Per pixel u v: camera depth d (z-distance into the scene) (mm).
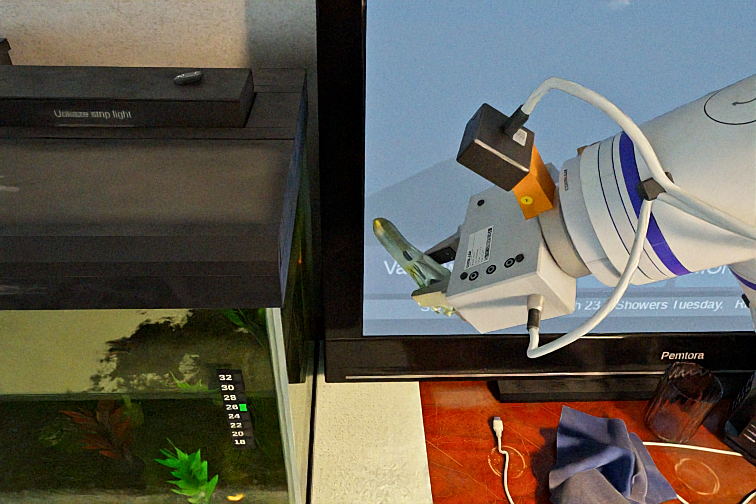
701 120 291
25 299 334
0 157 392
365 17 567
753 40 595
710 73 607
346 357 733
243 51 710
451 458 689
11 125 438
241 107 441
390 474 665
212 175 380
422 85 598
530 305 355
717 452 706
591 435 719
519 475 672
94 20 679
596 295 718
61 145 410
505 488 656
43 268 320
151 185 367
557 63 595
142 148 409
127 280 328
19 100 426
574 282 376
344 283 687
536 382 773
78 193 356
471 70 594
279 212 345
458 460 687
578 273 368
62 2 664
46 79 454
